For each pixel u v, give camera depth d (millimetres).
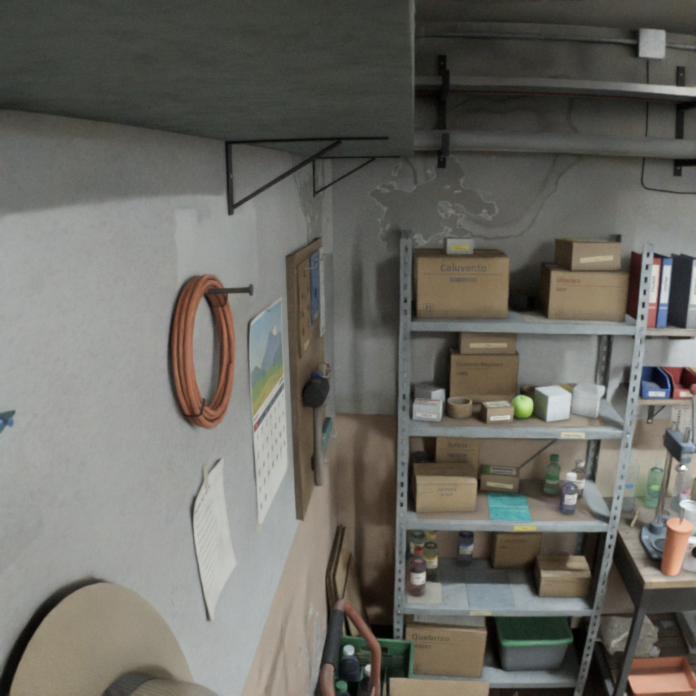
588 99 2065
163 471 747
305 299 1579
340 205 2268
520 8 1831
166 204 739
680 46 1952
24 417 459
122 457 635
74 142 517
